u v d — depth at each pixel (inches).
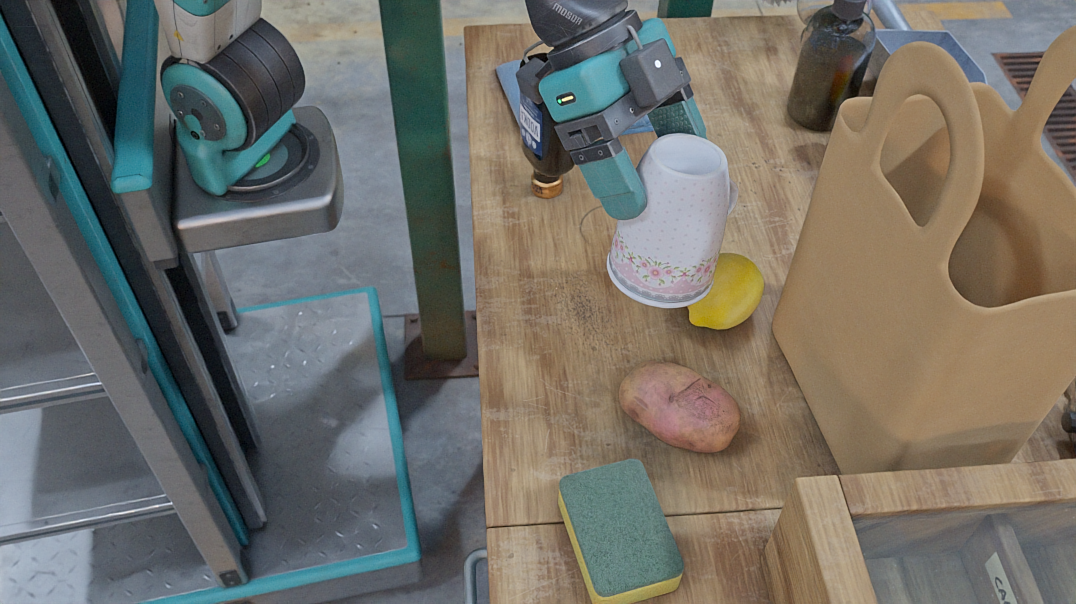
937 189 29.01
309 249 79.03
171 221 37.84
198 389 45.28
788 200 36.62
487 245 34.92
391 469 59.22
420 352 71.77
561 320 32.65
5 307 41.27
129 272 38.70
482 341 32.03
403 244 79.49
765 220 35.90
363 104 91.53
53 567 54.75
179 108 35.85
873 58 39.75
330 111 90.80
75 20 35.85
